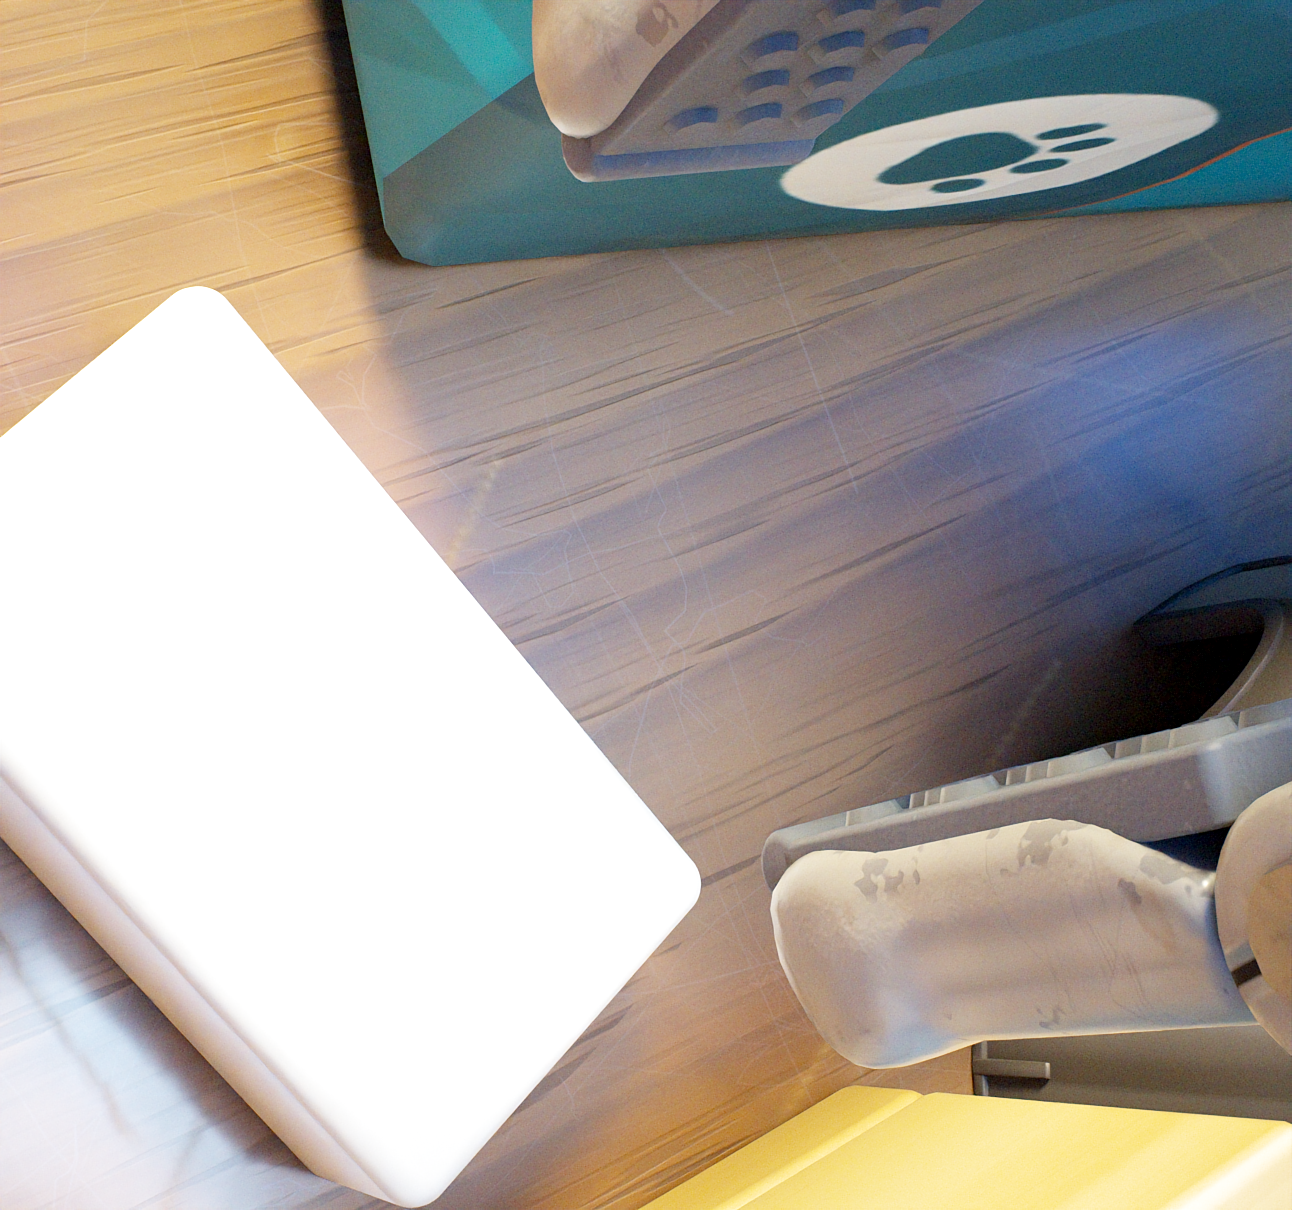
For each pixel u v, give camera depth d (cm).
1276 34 18.1
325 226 22.0
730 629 23.8
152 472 18.7
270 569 19.1
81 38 21.0
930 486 25.3
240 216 21.6
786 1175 21.8
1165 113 19.8
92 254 20.8
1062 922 10.1
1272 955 9.0
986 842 10.6
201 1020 19.3
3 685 17.8
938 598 25.2
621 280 23.6
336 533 19.4
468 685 19.9
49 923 19.9
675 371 23.8
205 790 18.6
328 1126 18.9
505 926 19.7
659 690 23.3
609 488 23.3
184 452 18.8
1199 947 9.5
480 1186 21.6
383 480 22.0
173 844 18.4
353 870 19.1
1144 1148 18.9
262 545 19.1
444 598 19.8
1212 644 27.1
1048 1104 20.8
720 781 23.5
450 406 22.5
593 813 20.3
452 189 20.3
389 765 19.4
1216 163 22.7
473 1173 21.6
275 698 19.0
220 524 18.9
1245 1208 17.8
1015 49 17.3
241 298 21.5
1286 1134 18.2
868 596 24.7
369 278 22.2
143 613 18.5
